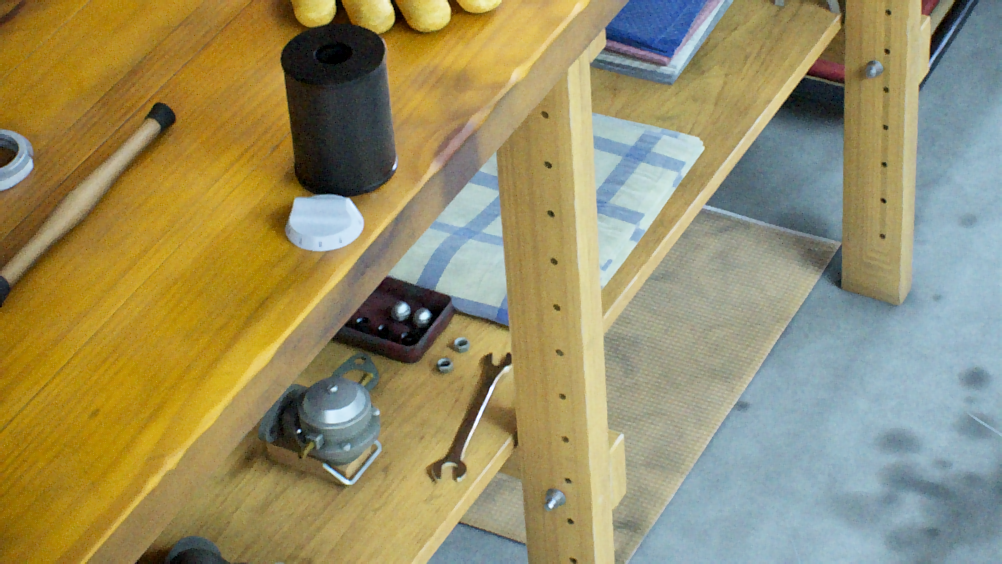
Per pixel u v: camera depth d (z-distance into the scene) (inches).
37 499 64.34
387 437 95.68
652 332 120.74
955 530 110.73
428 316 99.64
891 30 113.13
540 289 90.57
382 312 100.65
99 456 65.40
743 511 112.19
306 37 72.11
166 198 72.98
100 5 80.18
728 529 111.44
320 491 93.75
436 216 74.15
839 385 117.74
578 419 93.27
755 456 114.64
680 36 110.52
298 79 70.70
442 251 101.88
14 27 79.54
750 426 116.05
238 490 93.96
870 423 115.83
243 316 69.13
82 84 77.17
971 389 117.12
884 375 118.08
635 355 119.68
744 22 113.86
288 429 94.14
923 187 127.86
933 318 120.76
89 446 65.68
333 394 92.41
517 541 111.49
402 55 77.47
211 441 66.52
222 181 73.44
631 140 107.01
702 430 115.78
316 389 92.75
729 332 120.49
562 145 86.42
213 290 69.96
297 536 92.13
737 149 107.44
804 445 115.00
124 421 66.32
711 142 107.72
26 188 73.60
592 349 91.83
